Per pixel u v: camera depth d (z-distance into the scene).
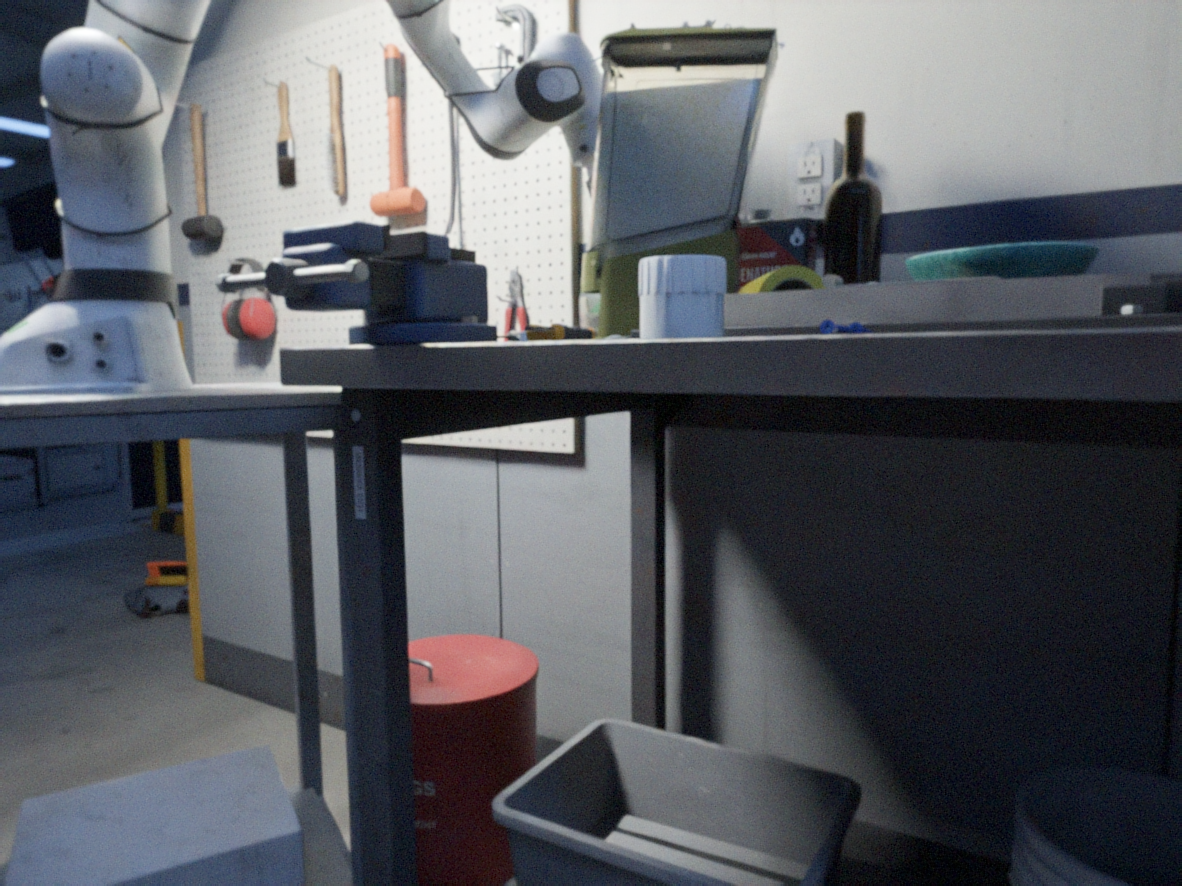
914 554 1.217
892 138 1.180
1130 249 1.039
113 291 0.924
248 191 1.939
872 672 1.267
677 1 1.339
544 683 1.623
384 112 1.678
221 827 1.015
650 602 1.368
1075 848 0.899
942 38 1.133
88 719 2.058
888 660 1.252
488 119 1.204
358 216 1.747
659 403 1.322
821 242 1.249
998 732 1.177
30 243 5.858
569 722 1.598
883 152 1.189
